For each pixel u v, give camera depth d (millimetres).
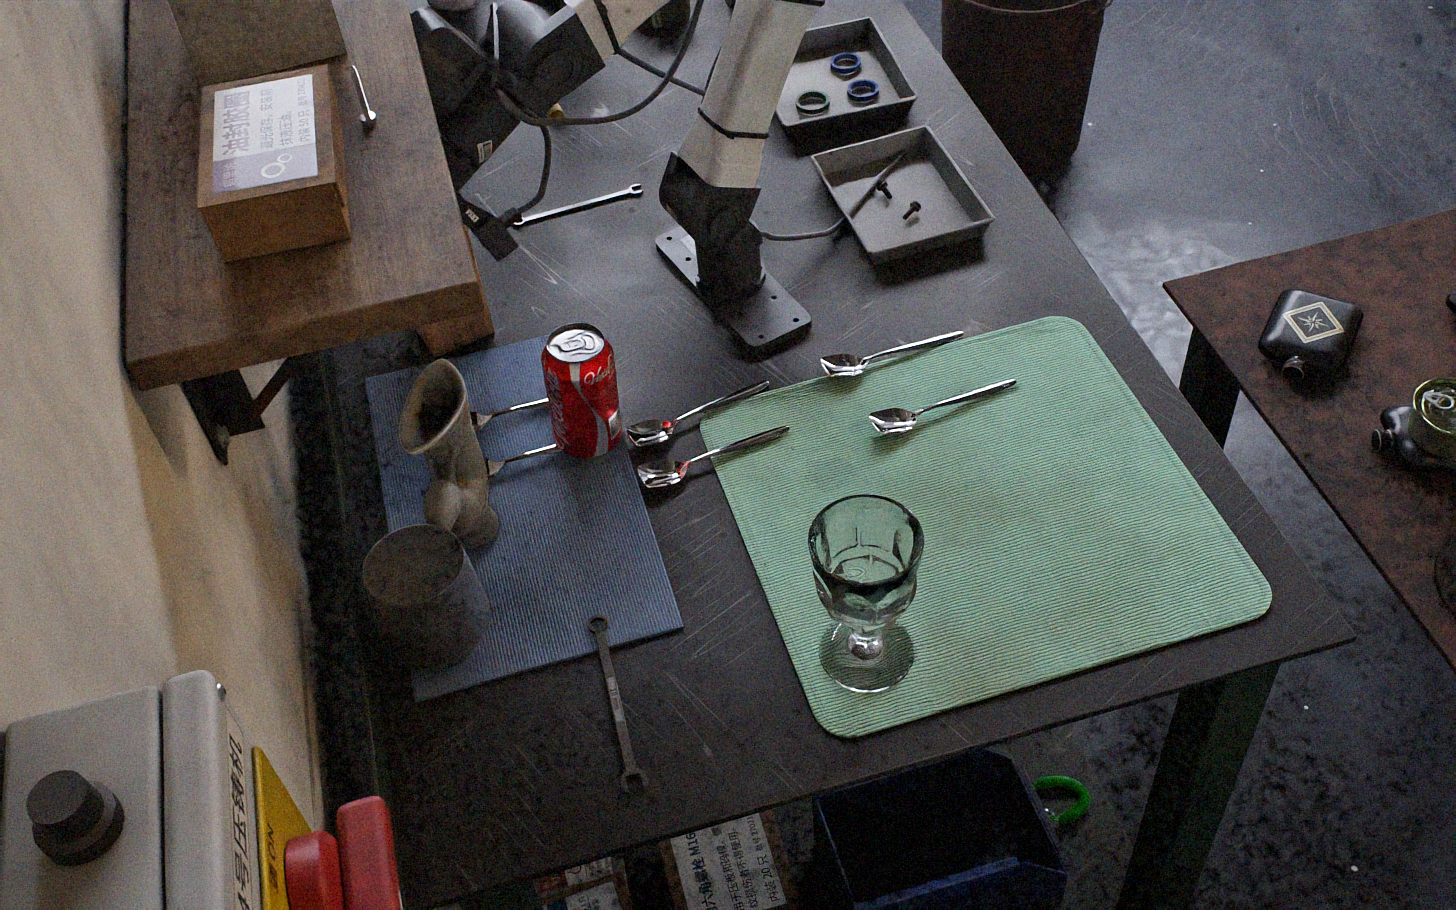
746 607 1168
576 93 1684
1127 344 1337
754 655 1136
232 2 947
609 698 1114
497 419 1330
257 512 1077
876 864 1642
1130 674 1099
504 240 1223
